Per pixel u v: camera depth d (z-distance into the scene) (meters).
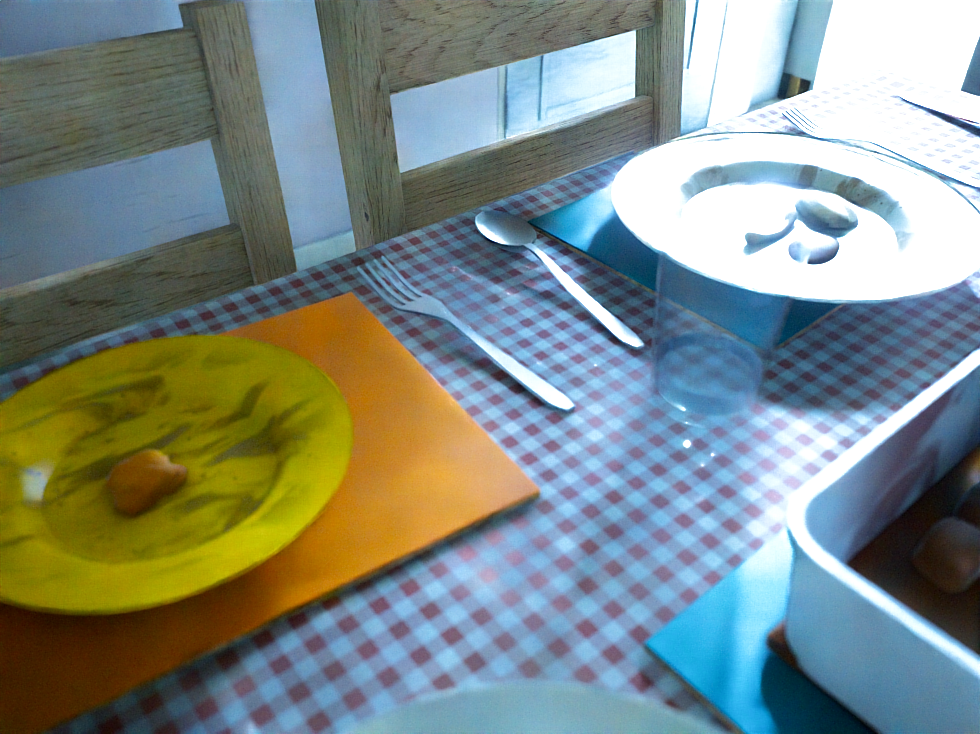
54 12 1.455
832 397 0.503
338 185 1.970
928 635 0.281
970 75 1.903
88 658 0.357
